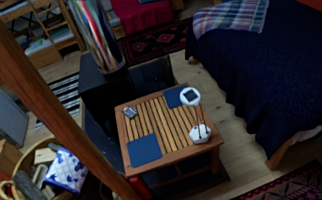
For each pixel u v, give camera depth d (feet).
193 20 5.964
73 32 9.465
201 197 4.174
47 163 3.879
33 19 12.169
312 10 4.769
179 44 8.706
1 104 6.044
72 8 3.382
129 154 3.633
